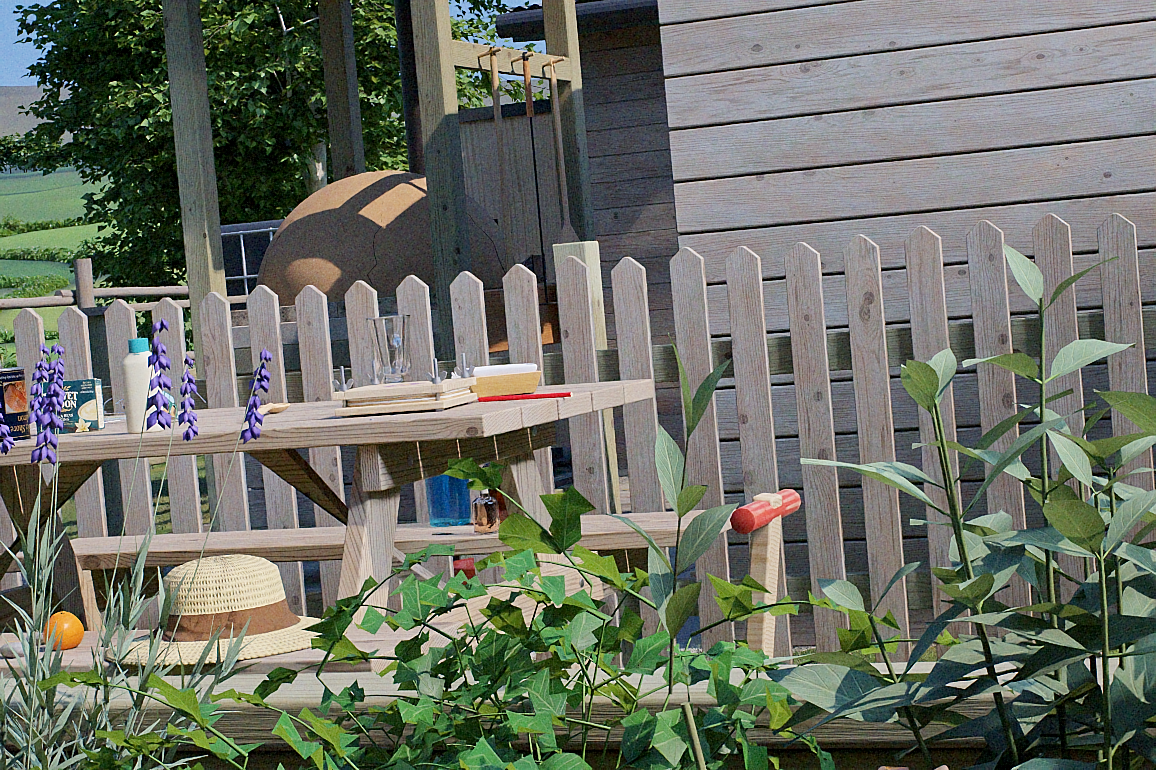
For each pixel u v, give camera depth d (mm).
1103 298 4270
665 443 794
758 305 4519
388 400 3520
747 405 4543
